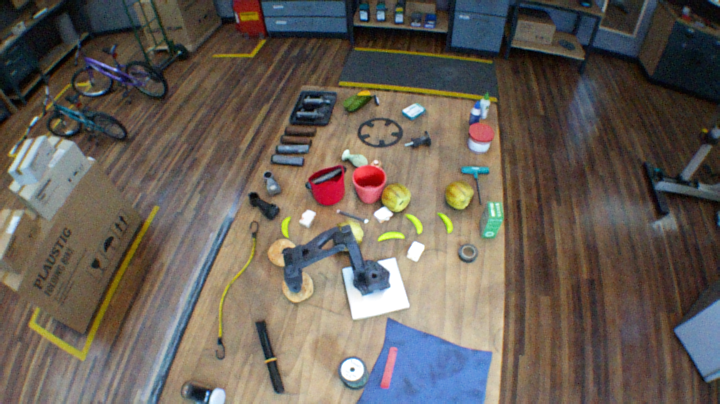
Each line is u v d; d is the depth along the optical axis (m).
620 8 2.937
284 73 3.292
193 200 2.390
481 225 1.128
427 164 1.331
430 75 3.153
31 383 1.516
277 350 0.936
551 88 3.014
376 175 1.229
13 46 3.104
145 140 2.833
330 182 1.289
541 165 2.438
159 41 3.715
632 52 3.277
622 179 2.322
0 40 3.107
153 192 2.456
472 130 1.330
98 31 4.515
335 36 3.652
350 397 0.851
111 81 3.284
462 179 1.279
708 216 2.048
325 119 1.514
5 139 3.160
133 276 2.028
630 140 2.574
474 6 2.953
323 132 1.466
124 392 1.571
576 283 1.870
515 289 1.886
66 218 1.636
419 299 1.013
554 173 2.387
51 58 3.905
